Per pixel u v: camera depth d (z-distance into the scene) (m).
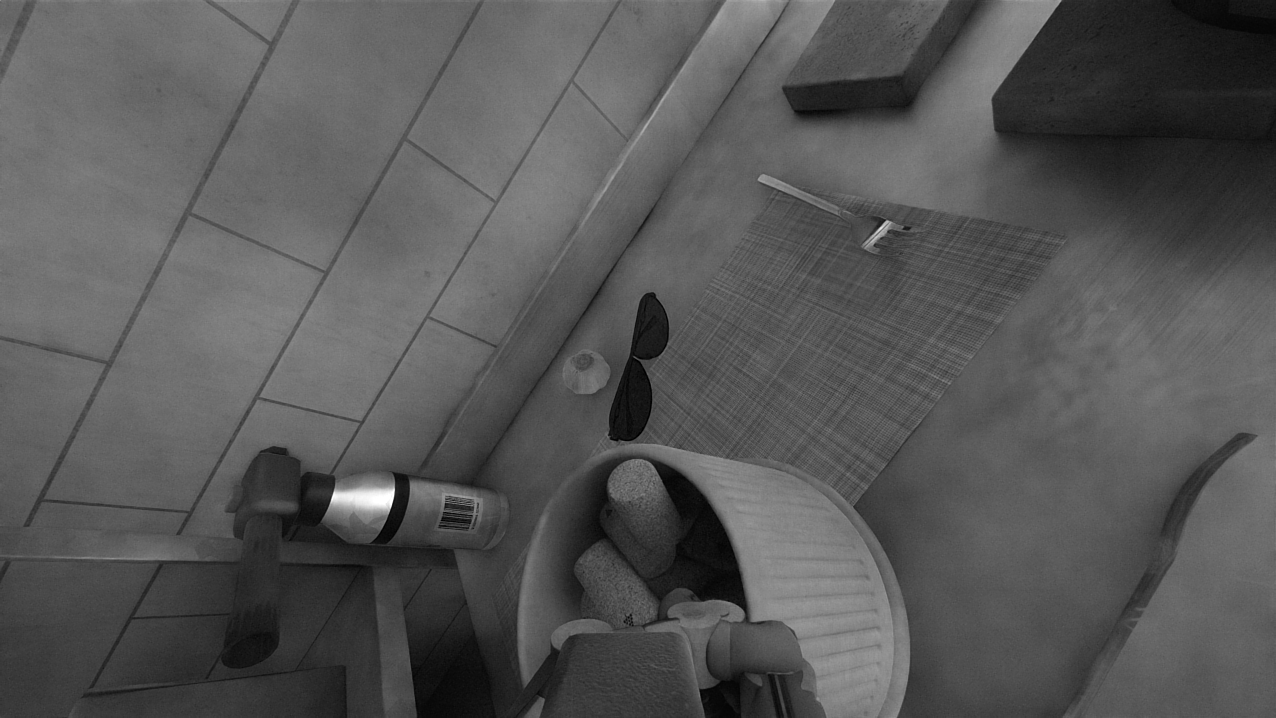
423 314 0.471
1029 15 0.300
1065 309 0.230
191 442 0.413
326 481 0.376
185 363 0.383
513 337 0.500
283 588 0.537
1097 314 0.221
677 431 0.372
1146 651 0.175
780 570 0.153
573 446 0.459
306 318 0.416
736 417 0.338
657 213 0.510
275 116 0.341
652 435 0.389
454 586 0.695
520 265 0.503
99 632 0.449
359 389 0.473
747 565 0.145
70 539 0.347
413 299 0.459
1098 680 0.169
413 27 0.359
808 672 0.094
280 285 0.393
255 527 0.309
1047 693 0.188
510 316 0.527
